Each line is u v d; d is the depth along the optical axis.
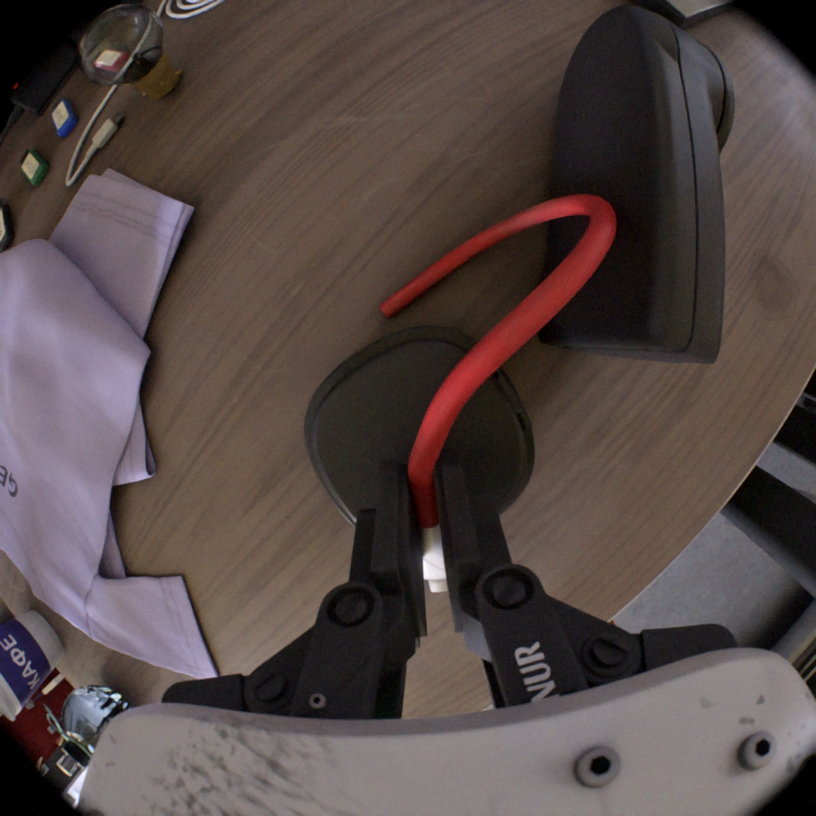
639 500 0.152
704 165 0.064
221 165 0.137
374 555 0.071
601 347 0.105
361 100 0.131
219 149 0.135
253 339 0.148
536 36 0.120
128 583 0.166
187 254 0.144
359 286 0.144
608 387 0.145
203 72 0.127
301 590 0.164
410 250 0.141
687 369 0.142
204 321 0.148
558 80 0.125
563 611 0.061
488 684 0.066
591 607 0.160
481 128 0.131
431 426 0.084
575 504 0.153
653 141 0.065
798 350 0.137
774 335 0.137
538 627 0.054
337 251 0.142
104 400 0.146
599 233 0.070
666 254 0.068
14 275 0.110
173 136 0.134
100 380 0.141
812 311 0.132
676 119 0.061
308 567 0.162
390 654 0.066
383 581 0.069
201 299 0.146
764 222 0.128
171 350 0.150
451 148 0.133
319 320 0.146
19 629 0.157
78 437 0.149
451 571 0.070
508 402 0.116
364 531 0.089
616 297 0.085
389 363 0.115
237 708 0.051
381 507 0.084
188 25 0.120
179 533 0.163
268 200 0.139
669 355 0.085
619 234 0.083
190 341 0.149
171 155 0.136
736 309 0.137
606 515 0.153
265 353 0.149
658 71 0.058
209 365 0.150
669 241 0.067
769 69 0.105
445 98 0.129
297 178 0.137
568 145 0.110
